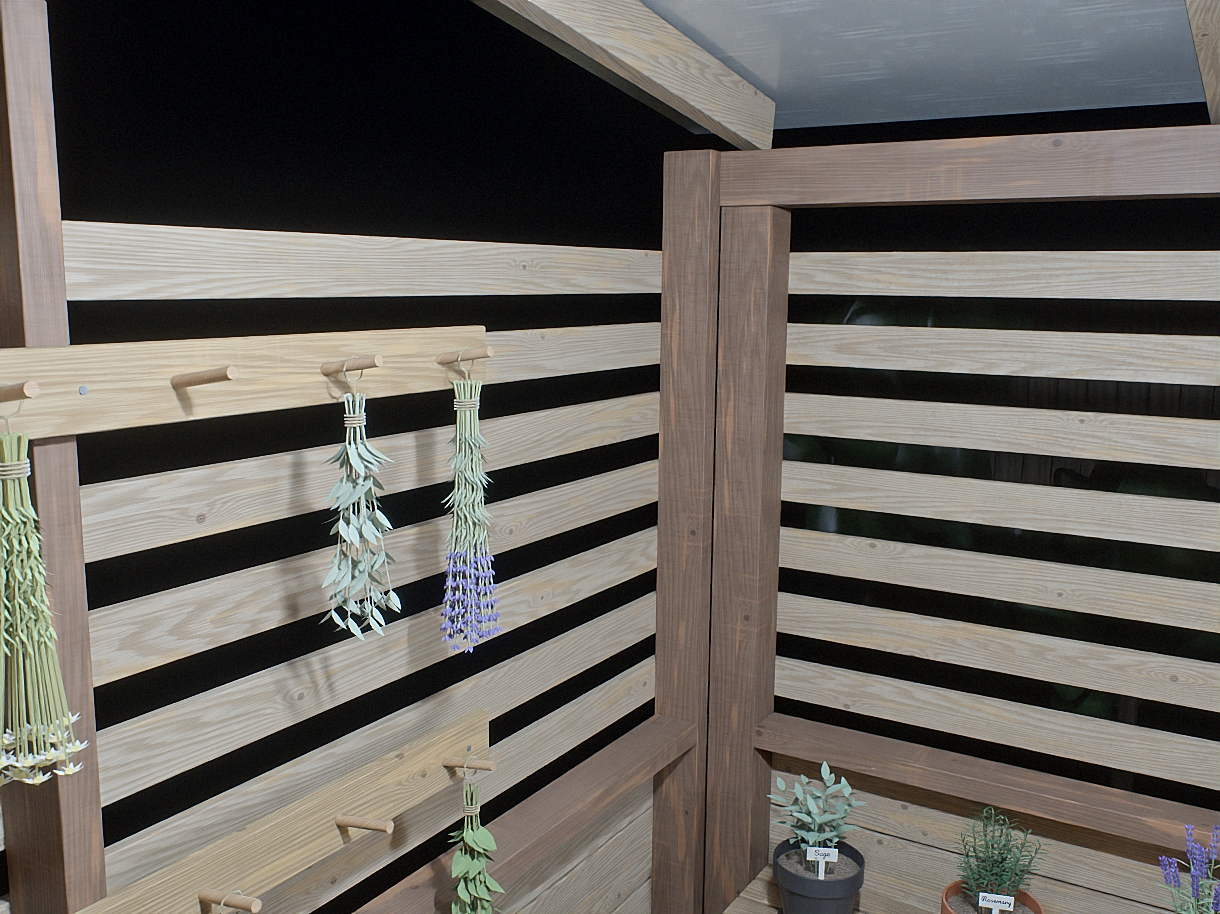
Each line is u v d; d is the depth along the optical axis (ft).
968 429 5.895
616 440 6.006
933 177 5.532
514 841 5.141
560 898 5.954
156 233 3.507
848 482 6.280
